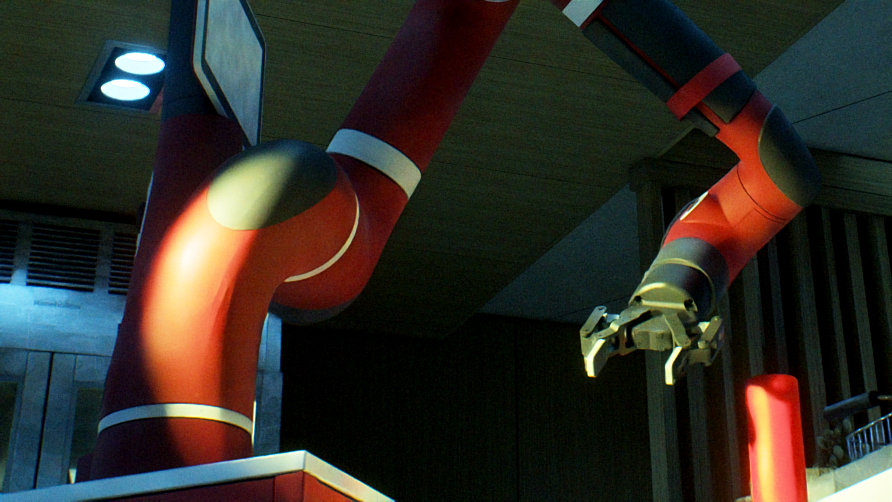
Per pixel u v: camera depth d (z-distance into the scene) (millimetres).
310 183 1706
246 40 1879
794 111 4694
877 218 4899
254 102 1900
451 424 5729
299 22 3926
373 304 5520
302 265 1725
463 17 2026
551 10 3929
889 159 4994
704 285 1847
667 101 1910
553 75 4207
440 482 5623
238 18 1848
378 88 1964
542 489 5764
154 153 4485
